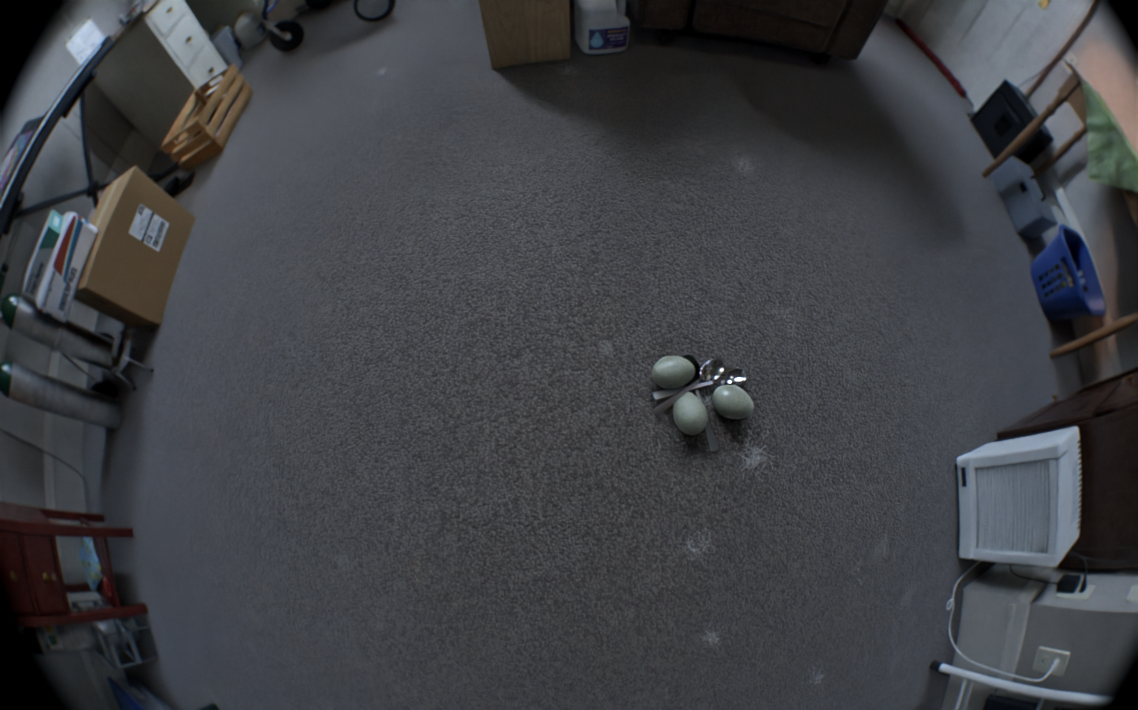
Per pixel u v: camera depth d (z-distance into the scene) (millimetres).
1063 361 744
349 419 713
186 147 840
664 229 820
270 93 1034
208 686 479
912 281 802
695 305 775
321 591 614
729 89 959
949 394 723
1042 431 505
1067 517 309
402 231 823
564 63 980
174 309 785
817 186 867
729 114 926
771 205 844
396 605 618
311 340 756
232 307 781
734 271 796
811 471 688
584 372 740
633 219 826
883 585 612
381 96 963
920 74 1123
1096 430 318
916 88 1073
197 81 857
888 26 1260
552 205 835
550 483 688
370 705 543
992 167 881
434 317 768
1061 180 694
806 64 1031
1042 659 222
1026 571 448
